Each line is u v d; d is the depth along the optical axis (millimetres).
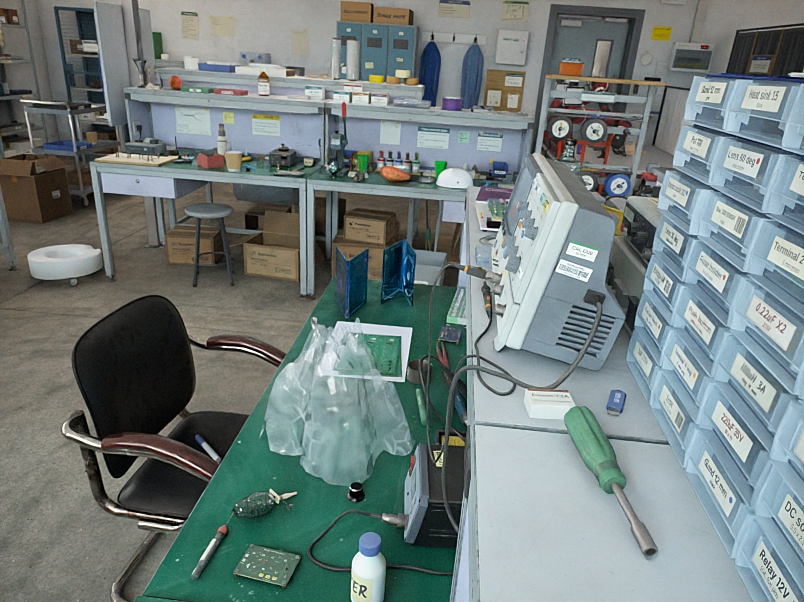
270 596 806
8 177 4821
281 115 4094
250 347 1790
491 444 598
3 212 3803
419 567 861
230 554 868
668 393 632
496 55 6810
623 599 433
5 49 6759
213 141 4209
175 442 1334
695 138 623
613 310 705
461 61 6998
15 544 1852
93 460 1448
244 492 989
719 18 6580
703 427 550
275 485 1010
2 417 2451
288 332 3347
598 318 660
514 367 752
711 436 540
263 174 3536
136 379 1541
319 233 4572
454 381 755
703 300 572
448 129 4027
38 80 7331
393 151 4120
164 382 1667
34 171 4825
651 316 703
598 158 5414
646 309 722
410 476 975
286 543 894
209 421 1788
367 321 1649
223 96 3827
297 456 1085
